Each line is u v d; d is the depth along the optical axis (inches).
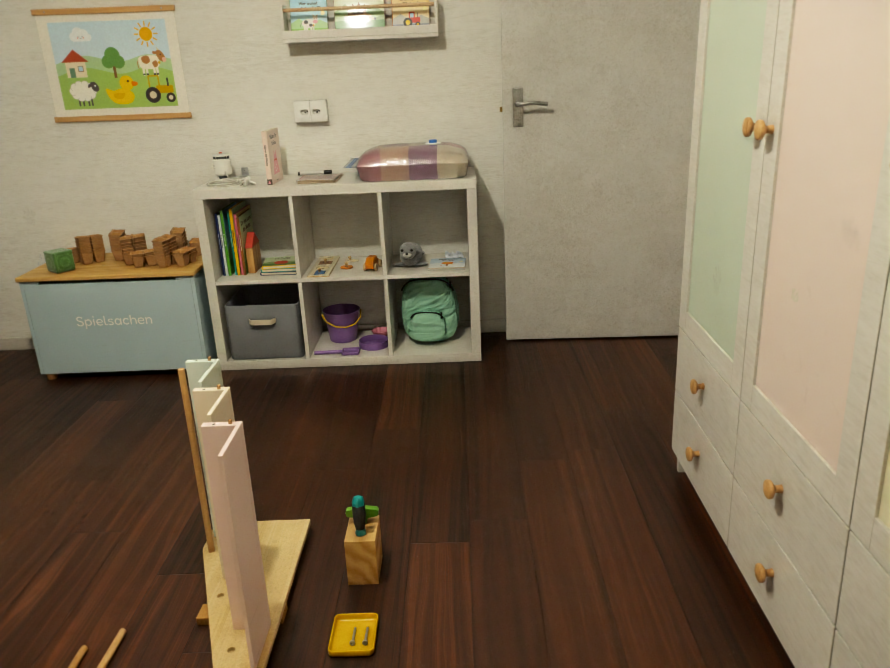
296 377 125.38
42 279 122.48
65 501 92.45
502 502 87.77
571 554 78.22
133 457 102.05
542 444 100.30
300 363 129.12
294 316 126.99
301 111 128.42
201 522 86.76
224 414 66.86
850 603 50.07
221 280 125.23
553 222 129.18
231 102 128.94
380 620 70.32
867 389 46.79
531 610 70.69
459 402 113.55
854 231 48.10
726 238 70.96
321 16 123.22
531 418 107.55
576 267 131.61
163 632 70.26
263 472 96.68
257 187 119.59
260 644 64.99
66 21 125.01
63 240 137.25
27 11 124.73
